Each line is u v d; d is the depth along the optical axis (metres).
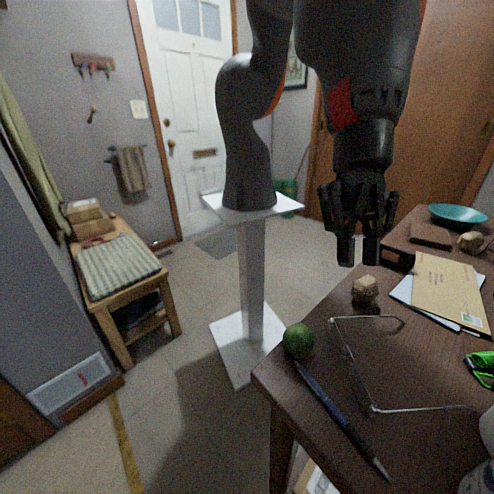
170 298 1.193
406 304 0.405
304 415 0.263
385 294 0.433
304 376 0.292
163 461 0.856
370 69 0.240
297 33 0.276
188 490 0.788
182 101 1.890
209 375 1.133
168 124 1.842
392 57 0.236
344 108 0.260
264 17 0.508
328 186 0.259
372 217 0.295
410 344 0.339
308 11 0.249
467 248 0.544
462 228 0.654
